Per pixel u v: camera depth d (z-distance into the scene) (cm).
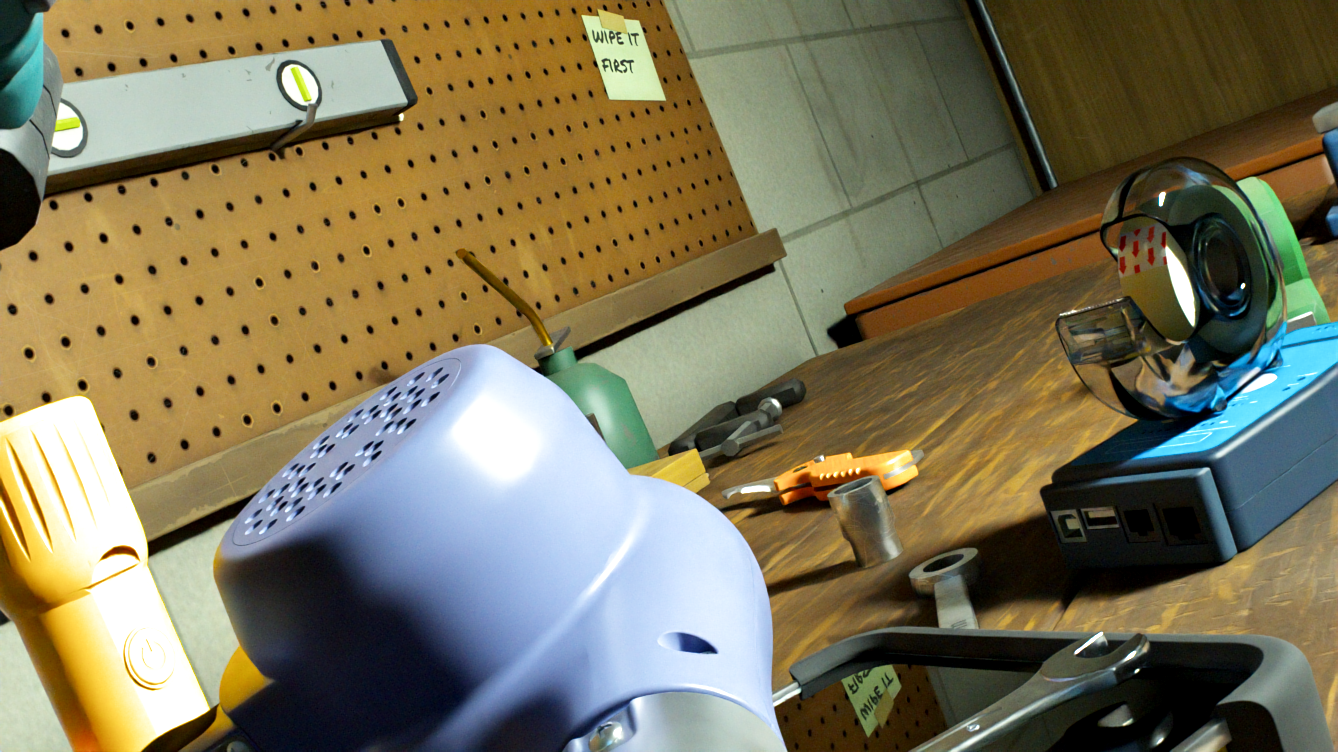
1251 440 39.9
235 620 23.7
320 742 23.7
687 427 124.9
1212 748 21.4
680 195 131.6
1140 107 203.9
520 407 23.7
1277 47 191.7
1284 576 36.2
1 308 74.1
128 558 39.2
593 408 93.2
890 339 131.8
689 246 130.3
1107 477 42.6
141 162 82.7
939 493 63.1
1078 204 152.7
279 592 22.4
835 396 107.9
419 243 102.4
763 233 139.6
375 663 22.3
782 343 141.7
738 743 18.7
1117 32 202.8
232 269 88.1
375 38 104.7
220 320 86.2
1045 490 44.2
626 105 128.9
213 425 83.6
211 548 82.9
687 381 126.9
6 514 37.2
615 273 120.2
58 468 37.8
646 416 120.7
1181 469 40.0
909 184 177.6
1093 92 206.9
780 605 55.1
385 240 99.7
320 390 91.1
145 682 38.4
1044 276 133.9
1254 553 38.9
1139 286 44.0
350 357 94.0
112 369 78.9
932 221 180.0
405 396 25.8
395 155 102.9
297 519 22.8
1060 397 73.1
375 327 96.6
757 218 144.9
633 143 128.0
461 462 22.5
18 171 10.8
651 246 125.5
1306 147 118.7
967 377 91.6
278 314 90.1
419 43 108.5
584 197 119.8
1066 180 212.3
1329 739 22.2
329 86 95.5
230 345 86.3
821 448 87.2
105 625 38.0
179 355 83.0
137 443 78.9
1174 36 198.8
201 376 83.9
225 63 88.7
